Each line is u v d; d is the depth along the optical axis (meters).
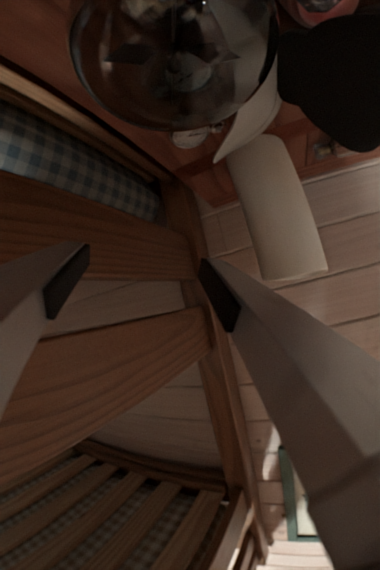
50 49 0.101
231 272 0.064
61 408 0.159
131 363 0.257
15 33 0.074
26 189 0.175
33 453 0.121
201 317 0.474
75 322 0.848
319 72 0.102
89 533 0.340
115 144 0.352
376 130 0.113
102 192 0.383
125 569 0.242
